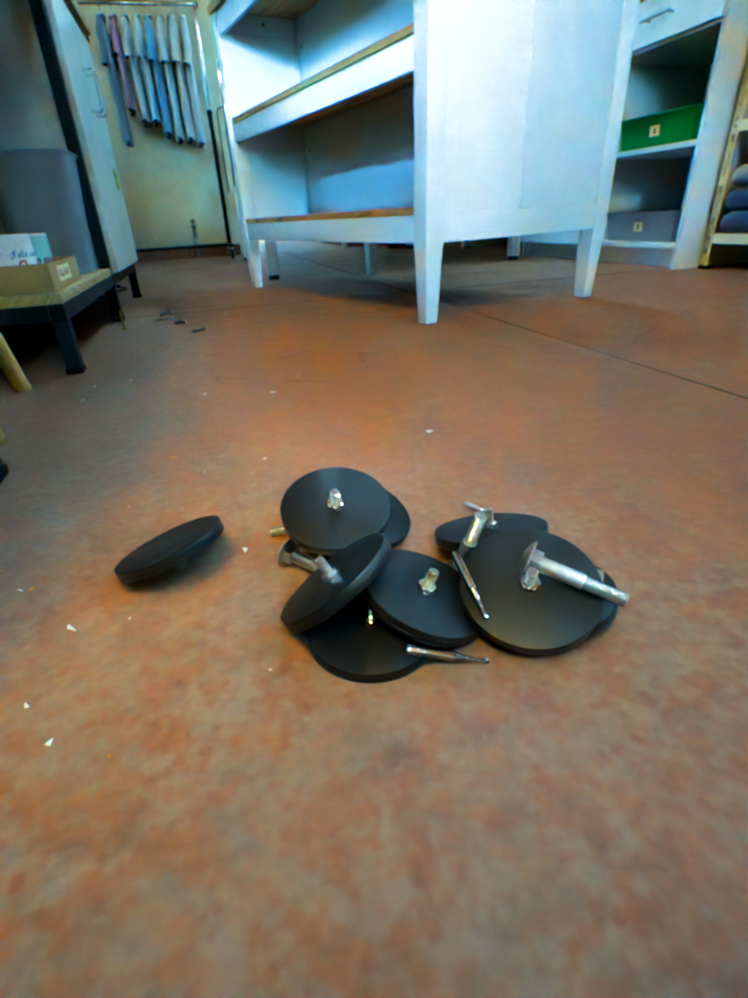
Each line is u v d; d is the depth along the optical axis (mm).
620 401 731
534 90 1182
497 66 1121
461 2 1033
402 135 1579
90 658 345
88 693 319
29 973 200
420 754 272
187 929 210
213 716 300
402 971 195
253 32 1840
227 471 594
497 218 1265
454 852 230
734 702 290
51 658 347
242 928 209
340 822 243
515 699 299
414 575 363
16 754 284
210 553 448
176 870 229
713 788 248
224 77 1852
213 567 429
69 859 235
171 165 4142
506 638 318
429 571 344
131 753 281
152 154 4080
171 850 236
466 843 233
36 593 411
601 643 333
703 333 1064
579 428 652
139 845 239
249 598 392
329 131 1898
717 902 208
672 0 1812
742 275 1780
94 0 3374
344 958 199
